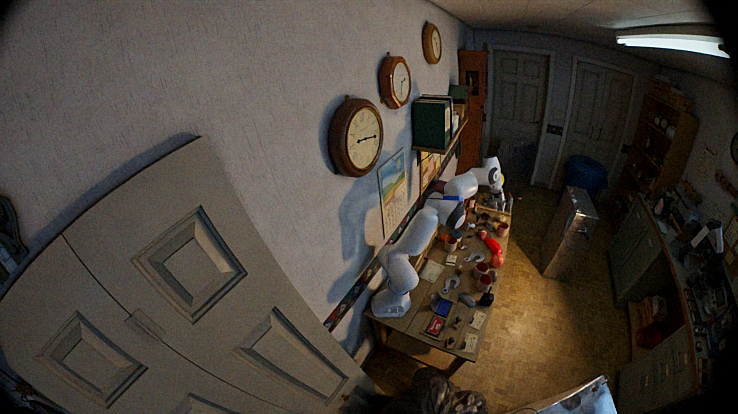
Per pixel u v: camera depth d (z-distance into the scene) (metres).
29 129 0.092
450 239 1.432
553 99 2.133
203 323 0.354
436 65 1.287
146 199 0.270
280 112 0.497
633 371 0.553
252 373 0.441
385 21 0.731
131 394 0.202
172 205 0.308
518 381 1.108
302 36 0.474
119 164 0.243
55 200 0.152
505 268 1.972
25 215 0.102
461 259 1.336
